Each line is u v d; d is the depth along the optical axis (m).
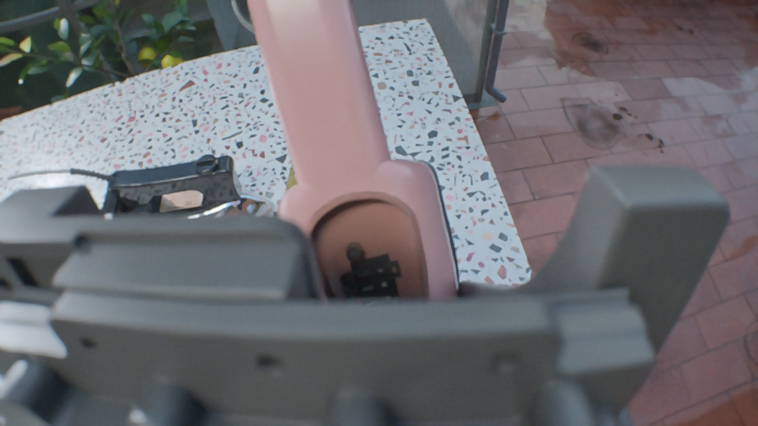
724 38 2.074
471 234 0.475
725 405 1.026
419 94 0.599
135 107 0.628
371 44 0.670
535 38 2.002
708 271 1.279
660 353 1.146
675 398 1.061
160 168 0.419
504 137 1.644
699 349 1.133
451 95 0.596
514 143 1.625
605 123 1.673
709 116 1.696
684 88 1.804
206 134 0.580
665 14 2.195
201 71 0.662
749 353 1.103
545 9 2.160
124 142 0.586
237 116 0.595
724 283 1.246
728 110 1.721
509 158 1.586
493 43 1.427
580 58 1.913
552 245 1.380
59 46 0.751
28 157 0.591
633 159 1.564
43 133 0.620
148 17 0.889
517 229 1.420
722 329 1.158
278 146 0.559
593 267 0.054
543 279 0.074
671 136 1.628
